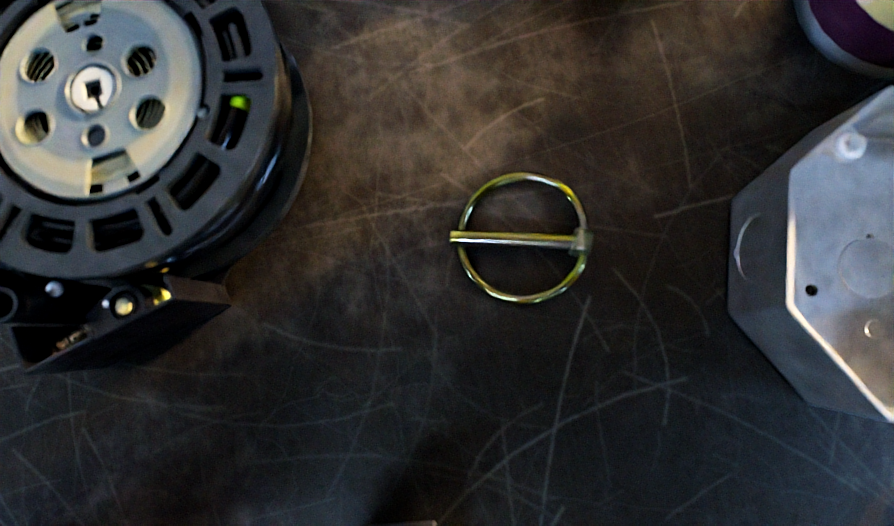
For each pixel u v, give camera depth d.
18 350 0.161
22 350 0.163
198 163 0.162
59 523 0.195
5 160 0.168
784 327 0.159
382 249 0.200
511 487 0.186
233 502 0.192
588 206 0.197
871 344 0.183
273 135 0.167
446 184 0.201
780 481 0.181
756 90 0.198
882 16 0.171
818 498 0.179
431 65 0.207
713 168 0.196
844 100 0.196
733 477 0.182
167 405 0.198
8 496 0.197
